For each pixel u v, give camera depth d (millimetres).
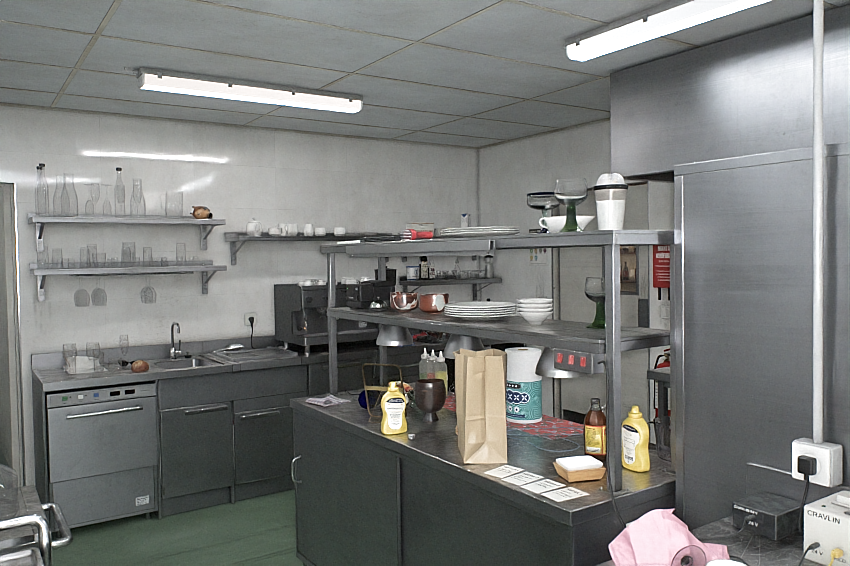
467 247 2363
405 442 2475
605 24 2959
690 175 1917
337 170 5508
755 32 3054
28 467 4356
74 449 3932
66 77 3684
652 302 4756
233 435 4746
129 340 4672
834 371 1618
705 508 1910
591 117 4983
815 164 1599
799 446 1624
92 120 4524
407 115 4810
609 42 2964
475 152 6269
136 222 4386
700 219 1895
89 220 4236
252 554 3692
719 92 3205
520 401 2717
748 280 1786
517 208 5863
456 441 2477
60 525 1987
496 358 2213
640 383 4928
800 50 2895
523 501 1934
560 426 2667
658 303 4715
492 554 2122
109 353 4582
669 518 1483
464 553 2241
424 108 4592
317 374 4753
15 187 4290
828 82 2807
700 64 3281
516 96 4288
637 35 2854
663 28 2761
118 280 4628
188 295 4883
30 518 1677
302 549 3254
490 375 2225
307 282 4914
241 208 5083
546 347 2272
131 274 4460
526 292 5802
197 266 4601
